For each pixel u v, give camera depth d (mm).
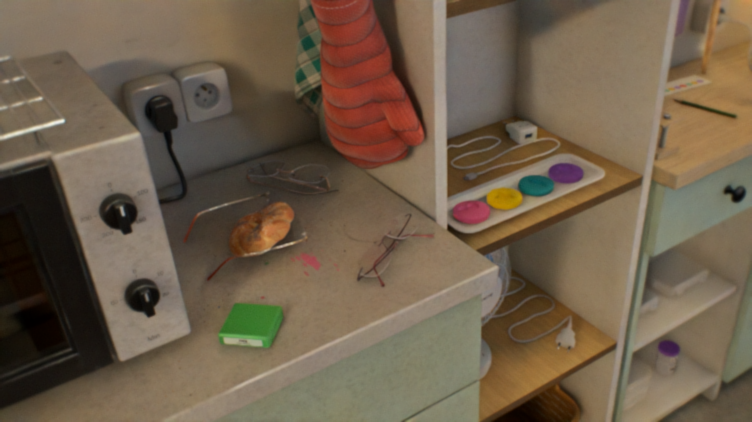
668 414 1803
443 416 966
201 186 1067
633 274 1294
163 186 1089
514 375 1312
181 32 1006
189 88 1000
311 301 820
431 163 920
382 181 1051
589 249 1353
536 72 1317
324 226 954
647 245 1328
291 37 1101
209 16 1018
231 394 711
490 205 1123
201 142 1093
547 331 1407
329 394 823
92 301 676
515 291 1512
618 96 1172
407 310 802
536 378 1302
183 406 694
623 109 1172
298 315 800
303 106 1019
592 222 1322
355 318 791
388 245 908
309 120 1182
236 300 830
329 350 761
